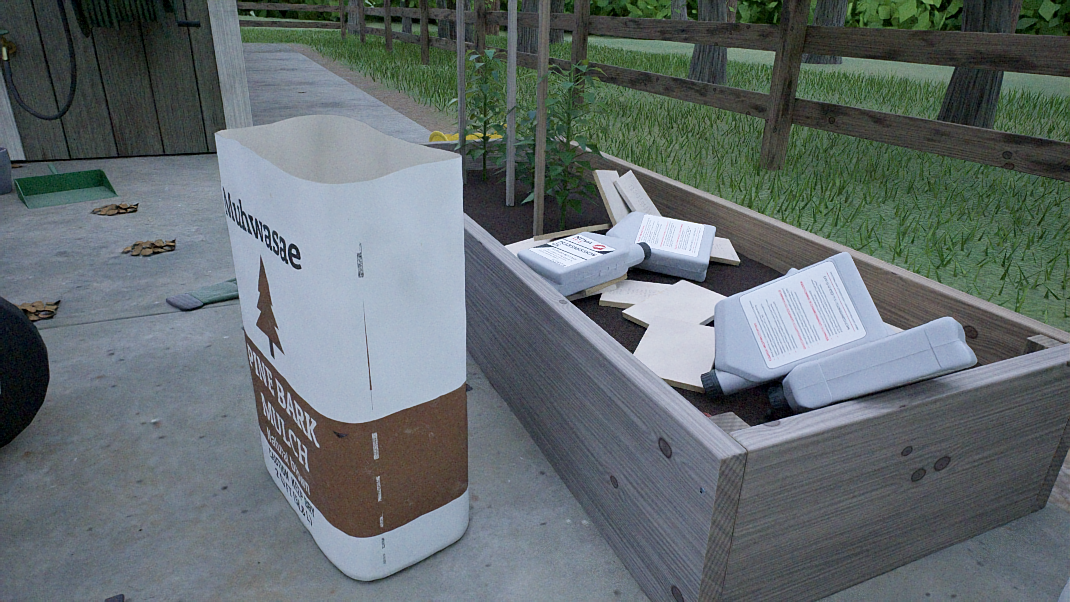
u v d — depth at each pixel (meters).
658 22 4.582
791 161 3.783
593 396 0.990
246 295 0.972
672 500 0.827
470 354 1.558
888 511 0.911
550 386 1.137
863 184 3.333
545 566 0.970
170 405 1.326
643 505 0.896
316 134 1.077
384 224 0.749
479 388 1.419
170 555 0.968
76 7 2.753
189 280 1.920
